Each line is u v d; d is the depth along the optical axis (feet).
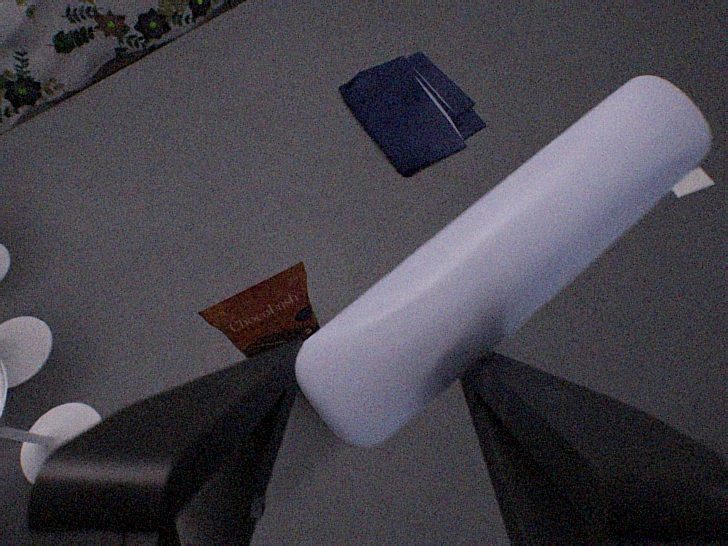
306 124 2.135
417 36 2.378
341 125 2.124
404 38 2.374
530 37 2.344
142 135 2.140
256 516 0.342
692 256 1.764
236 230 1.889
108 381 1.627
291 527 1.405
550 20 2.396
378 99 2.135
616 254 1.779
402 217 1.889
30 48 2.057
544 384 0.330
